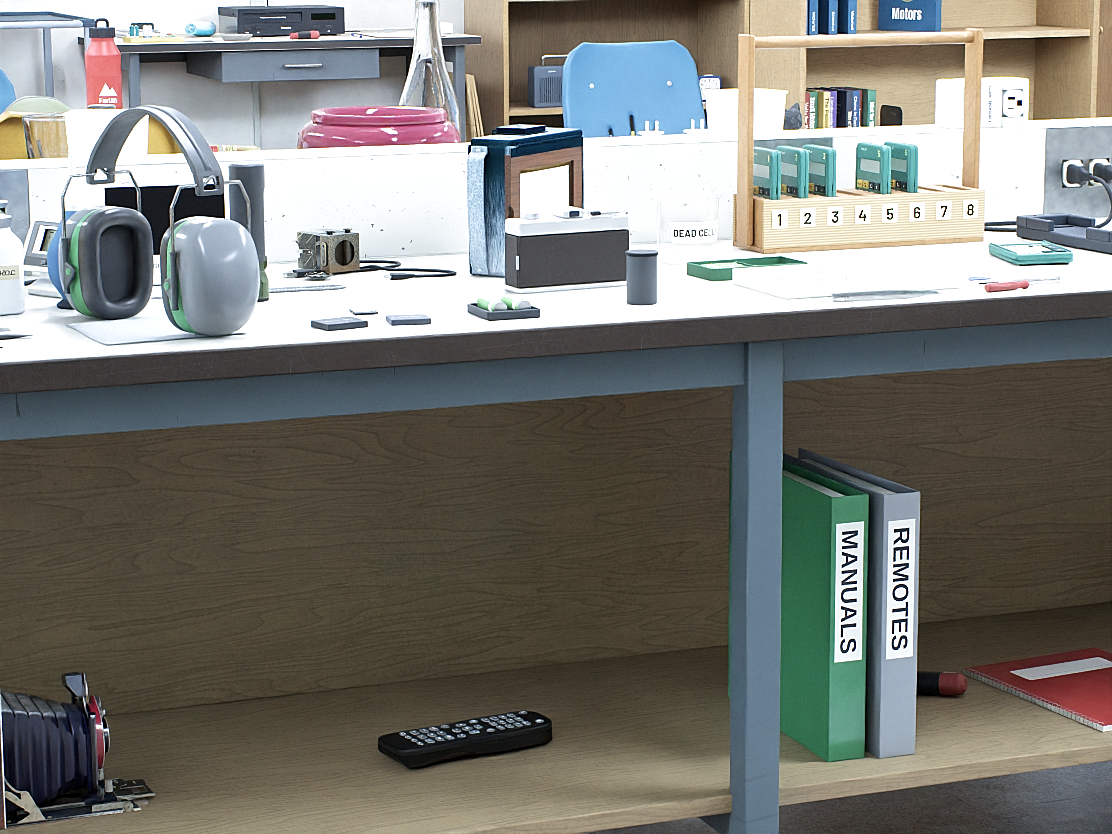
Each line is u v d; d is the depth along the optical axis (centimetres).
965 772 293.9
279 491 315.2
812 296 277.9
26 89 888.6
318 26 883.4
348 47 864.0
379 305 274.2
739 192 315.6
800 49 701.3
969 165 325.1
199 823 275.7
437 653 326.2
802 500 295.5
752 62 310.9
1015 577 354.7
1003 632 346.2
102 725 278.9
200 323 251.0
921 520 347.9
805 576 296.2
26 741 275.1
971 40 321.9
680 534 335.5
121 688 312.3
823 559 291.6
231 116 915.3
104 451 306.7
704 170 323.7
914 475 346.4
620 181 320.0
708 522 336.6
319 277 291.8
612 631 334.4
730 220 326.1
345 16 923.9
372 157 308.2
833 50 737.3
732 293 281.4
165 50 842.5
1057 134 340.8
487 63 919.8
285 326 260.8
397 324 260.9
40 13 879.0
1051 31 729.3
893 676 294.1
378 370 258.7
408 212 310.9
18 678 307.6
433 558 323.8
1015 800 355.1
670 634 337.4
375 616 322.4
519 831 275.3
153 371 246.5
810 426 339.6
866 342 277.7
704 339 266.4
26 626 306.9
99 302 262.5
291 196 305.5
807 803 354.2
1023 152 339.4
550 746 300.2
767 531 276.2
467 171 292.4
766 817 282.0
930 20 724.0
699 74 972.6
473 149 292.6
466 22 936.3
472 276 295.3
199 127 911.9
